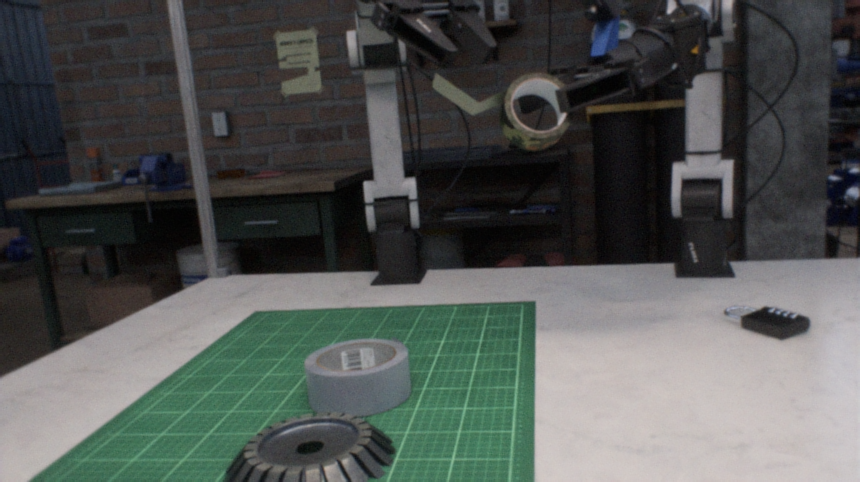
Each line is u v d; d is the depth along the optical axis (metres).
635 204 2.998
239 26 3.414
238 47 3.437
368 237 3.408
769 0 2.860
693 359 0.771
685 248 1.112
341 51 3.344
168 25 3.479
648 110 3.032
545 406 0.683
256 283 1.300
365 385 0.678
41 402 0.796
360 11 0.985
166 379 0.830
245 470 0.566
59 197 3.097
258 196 2.952
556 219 2.859
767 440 0.585
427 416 0.675
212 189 2.931
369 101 1.155
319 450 0.616
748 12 2.887
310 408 0.715
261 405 0.732
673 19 0.801
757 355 0.768
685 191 1.092
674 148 2.916
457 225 2.943
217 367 0.858
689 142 1.089
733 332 0.845
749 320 0.840
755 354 0.772
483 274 1.232
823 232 3.005
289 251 3.607
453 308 1.029
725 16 0.997
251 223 2.934
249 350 0.912
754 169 3.005
